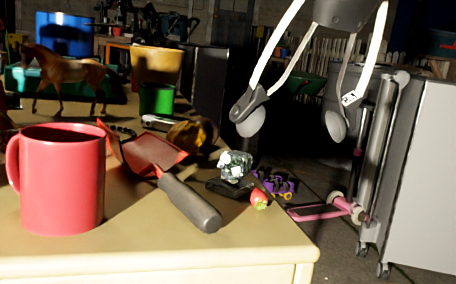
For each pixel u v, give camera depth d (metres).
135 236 0.401
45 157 0.356
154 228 0.422
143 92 0.919
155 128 0.831
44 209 0.370
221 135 3.838
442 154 1.522
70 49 1.040
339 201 2.283
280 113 5.509
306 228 2.079
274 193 2.371
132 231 0.410
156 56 1.006
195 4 7.953
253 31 8.270
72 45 1.040
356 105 0.422
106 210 0.449
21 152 0.367
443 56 3.050
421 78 1.488
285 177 2.846
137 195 0.499
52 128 0.419
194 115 1.039
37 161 0.358
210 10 8.037
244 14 8.285
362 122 2.124
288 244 0.424
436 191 1.559
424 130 1.515
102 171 0.398
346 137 3.143
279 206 0.521
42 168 0.359
